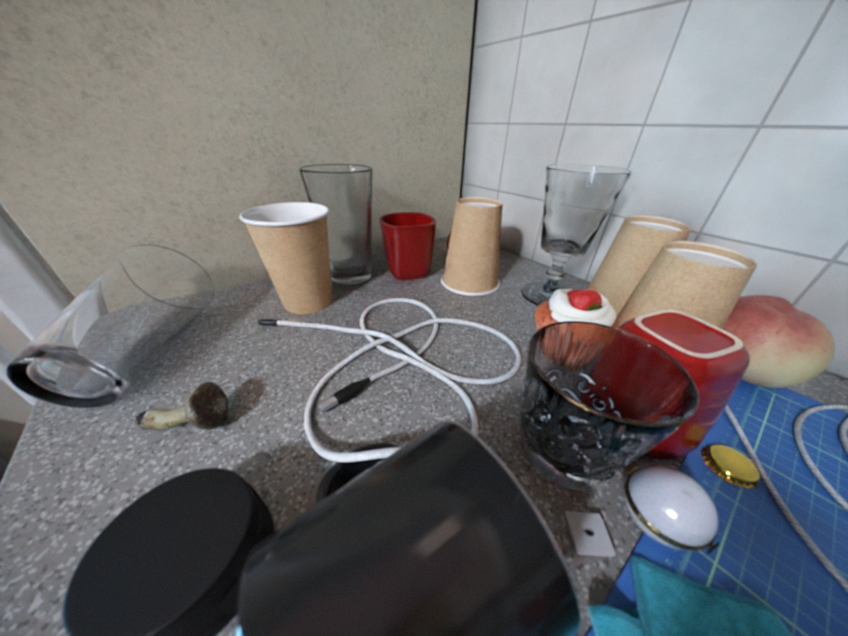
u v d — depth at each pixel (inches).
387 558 3.41
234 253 15.52
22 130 9.95
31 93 9.72
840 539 6.51
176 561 4.98
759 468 7.73
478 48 18.00
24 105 9.75
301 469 7.68
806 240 10.58
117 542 5.19
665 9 11.39
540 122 16.57
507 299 15.53
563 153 16.16
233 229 14.98
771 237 11.22
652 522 5.99
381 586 3.24
